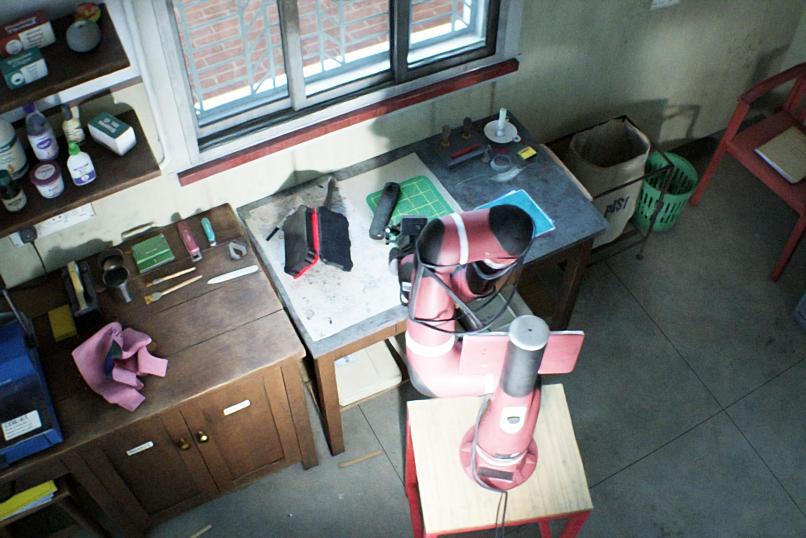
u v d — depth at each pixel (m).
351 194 2.550
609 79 2.962
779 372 3.054
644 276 3.331
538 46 2.637
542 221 2.487
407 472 2.558
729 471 2.801
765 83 3.129
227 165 2.321
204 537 2.632
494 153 2.672
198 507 2.697
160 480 2.372
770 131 3.279
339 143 2.530
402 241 2.151
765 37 3.270
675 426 2.914
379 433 2.888
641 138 2.983
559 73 2.795
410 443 2.384
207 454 2.375
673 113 3.360
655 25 2.849
